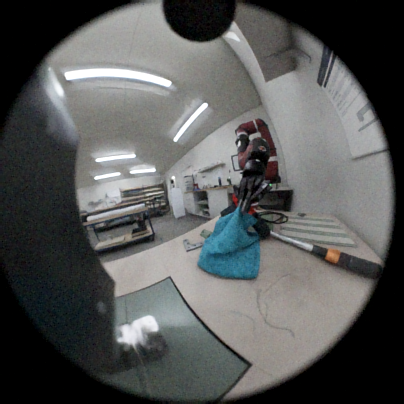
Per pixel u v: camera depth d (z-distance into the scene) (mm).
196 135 2151
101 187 3739
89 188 3159
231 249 135
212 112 1247
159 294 83
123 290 74
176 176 4550
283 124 386
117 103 522
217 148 2082
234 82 465
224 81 486
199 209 2683
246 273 91
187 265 153
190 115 1317
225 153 1930
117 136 1253
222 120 1503
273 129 837
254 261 112
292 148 413
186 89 671
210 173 2535
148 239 1573
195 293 86
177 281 113
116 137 1265
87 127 532
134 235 1385
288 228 152
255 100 706
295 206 558
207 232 267
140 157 2746
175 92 704
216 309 54
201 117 1405
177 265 155
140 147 2109
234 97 777
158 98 752
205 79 489
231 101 888
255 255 127
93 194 3371
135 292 80
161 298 75
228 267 115
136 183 5300
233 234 150
